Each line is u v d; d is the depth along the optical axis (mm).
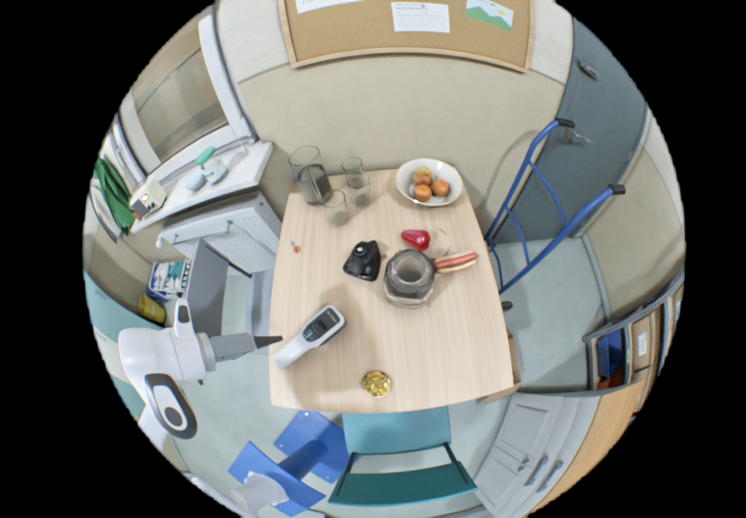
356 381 478
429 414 638
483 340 508
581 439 234
